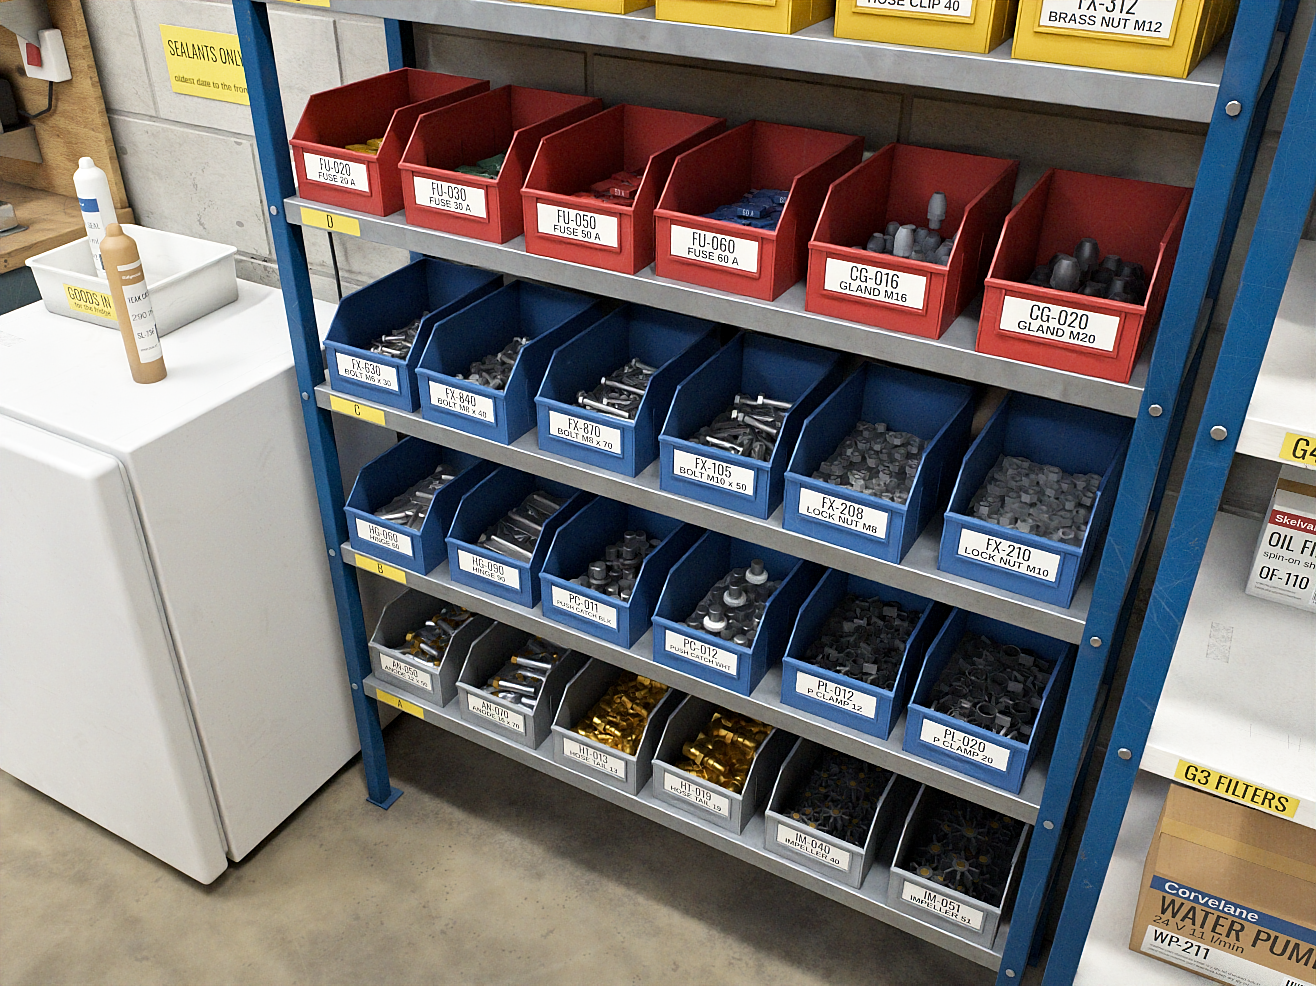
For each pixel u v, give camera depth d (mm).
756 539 1436
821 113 1472
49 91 2121
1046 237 1328
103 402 1697
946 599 1338
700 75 1529
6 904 1979
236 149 2017
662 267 1340
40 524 1662
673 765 1824
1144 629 1025
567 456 1549
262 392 1769
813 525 1386
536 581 1718
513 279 1844
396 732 2332
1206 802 1325
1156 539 1511
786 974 1875
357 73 1809
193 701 1818
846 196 1278
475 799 2184
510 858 2068
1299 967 1219
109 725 1856
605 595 1631
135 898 1991
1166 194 1247
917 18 1075
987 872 1634
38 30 2037
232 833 1976
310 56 1839
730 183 1446
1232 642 1205
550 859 2067
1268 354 996
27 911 1968
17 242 2047
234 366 1798
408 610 2044
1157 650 1027
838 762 1793
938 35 1073
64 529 1634
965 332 1223
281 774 2048
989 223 1268
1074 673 1295
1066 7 1005
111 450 1600
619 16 1207
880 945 1921
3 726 2076
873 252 1199
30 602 1793
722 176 1422
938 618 1608
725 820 1729
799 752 1733
